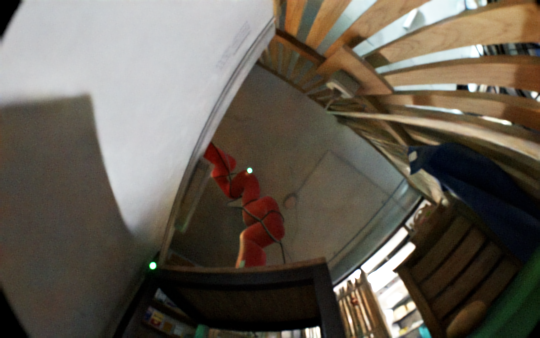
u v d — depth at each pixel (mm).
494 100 120
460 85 398
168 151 208
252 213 659
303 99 1677
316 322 365
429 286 339
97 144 76
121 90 77
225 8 120
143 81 94
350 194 2035
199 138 322
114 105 78
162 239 390
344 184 1988
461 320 78
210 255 2388
